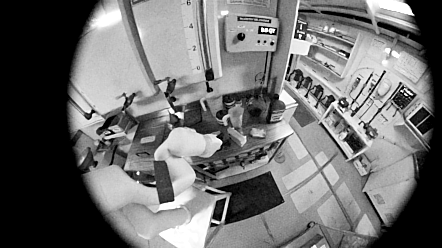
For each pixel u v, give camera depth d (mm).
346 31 991
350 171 980
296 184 1008
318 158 1253
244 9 444
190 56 297
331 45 1392
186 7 183
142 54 219
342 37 1042
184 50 274
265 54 713
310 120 1832
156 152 174
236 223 660
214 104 635
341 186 850
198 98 755
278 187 1001
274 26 480
